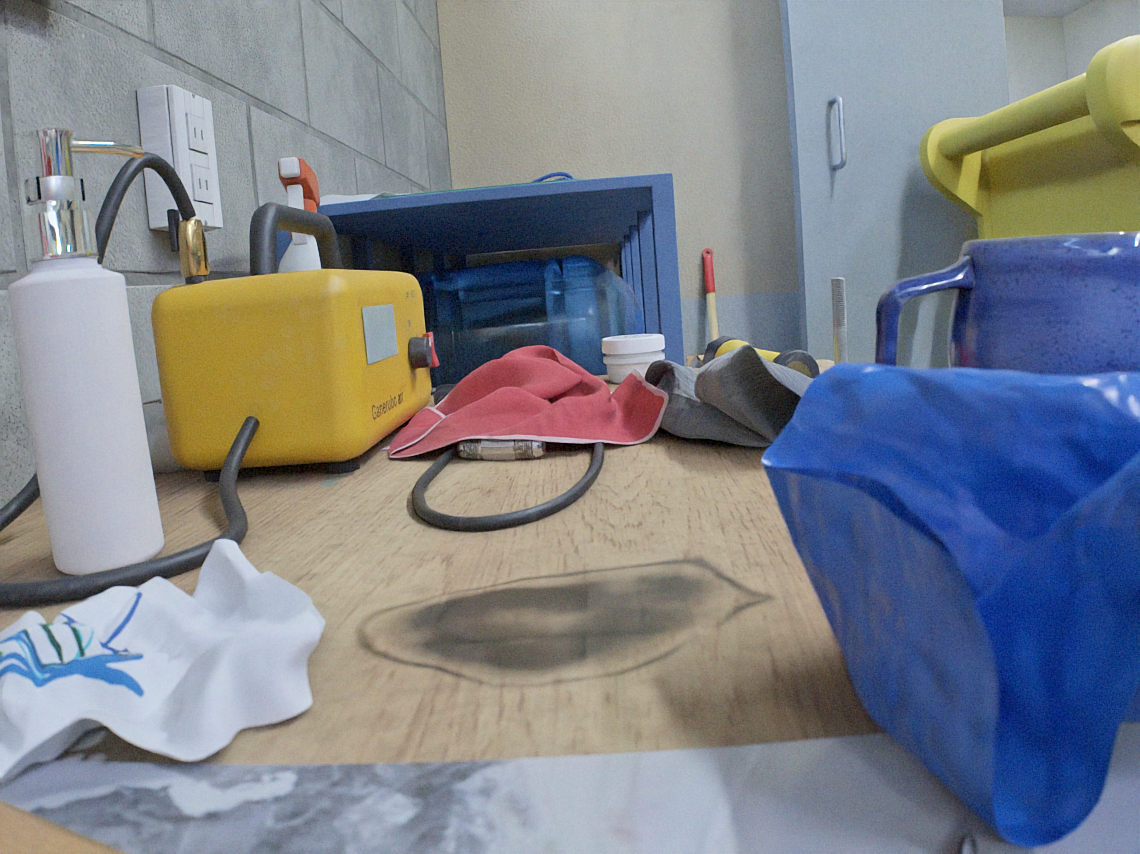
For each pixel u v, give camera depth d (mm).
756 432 471
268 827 154
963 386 185
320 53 1094
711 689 200
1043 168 1572
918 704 145
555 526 349
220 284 461
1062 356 266
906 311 1996
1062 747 134
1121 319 257
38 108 495
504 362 627
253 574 266
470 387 639
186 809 160
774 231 2112
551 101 2074
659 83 2058
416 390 611
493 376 629
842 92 1874
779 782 158
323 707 204
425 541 342
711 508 357
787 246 2117
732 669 209
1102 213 1383
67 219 309
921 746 145
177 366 462
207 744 179
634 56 2048
